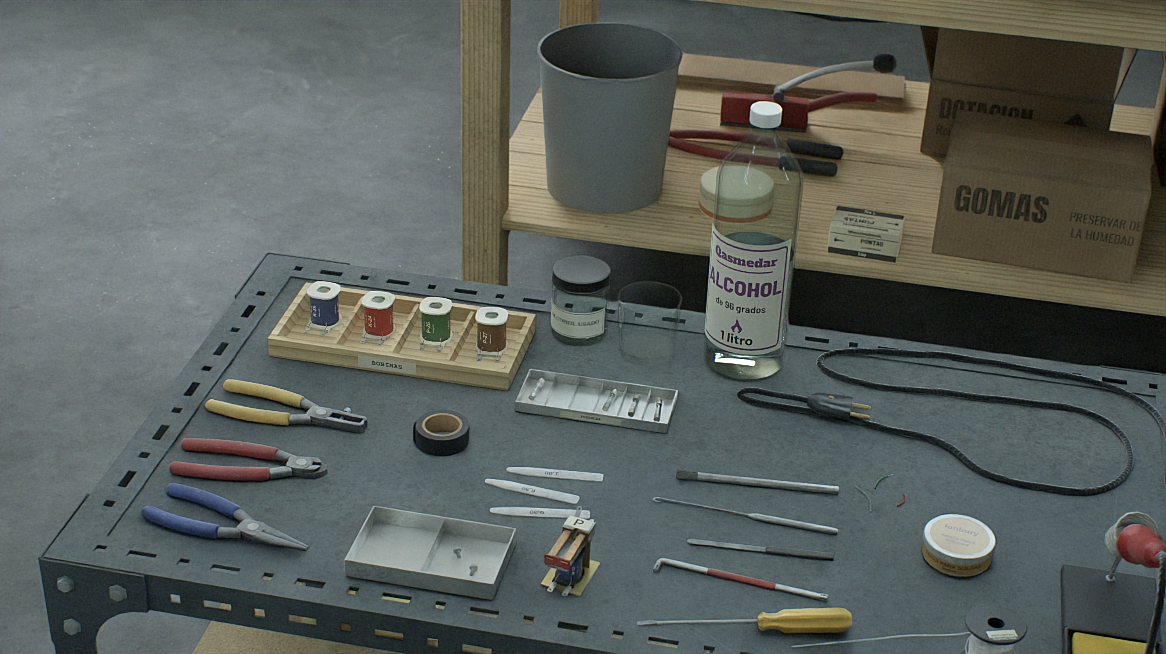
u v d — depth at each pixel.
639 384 1.811
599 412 1.764
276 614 1.528
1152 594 1.539
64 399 3.155
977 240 3.108
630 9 4.778
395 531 1.596
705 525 1.620
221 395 1.771
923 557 1.591
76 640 1.589
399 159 3.987
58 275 3.515
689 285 3.560
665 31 4.658
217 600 1.534
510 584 1.542
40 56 4.397
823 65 4.504
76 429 3.080
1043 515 1.649
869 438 1.744
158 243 3.634
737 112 3.541
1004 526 1.633
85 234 3.656
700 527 1.617
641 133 3.153
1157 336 3.453
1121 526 1.521
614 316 1.917
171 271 3.542
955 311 3.508
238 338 1.856
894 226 3.110
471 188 3.161
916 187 3.359
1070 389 1.829
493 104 3.068
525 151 3.434
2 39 4.477
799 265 3.122
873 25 4.738
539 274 3.578
